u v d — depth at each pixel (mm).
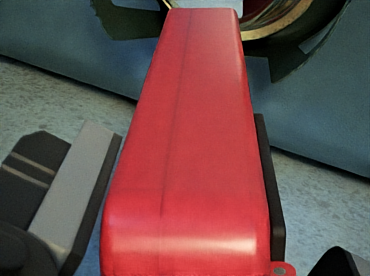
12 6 311
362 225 289
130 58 299
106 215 71
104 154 84
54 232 63
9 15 315
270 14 222
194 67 119
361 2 246
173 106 100
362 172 288
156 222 70
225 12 165
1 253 52
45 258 57
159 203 71
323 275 102
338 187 315
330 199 304
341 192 311
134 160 81
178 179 76
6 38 325
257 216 70
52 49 316
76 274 228
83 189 73
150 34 242
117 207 71
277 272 91
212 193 73
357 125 270
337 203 302
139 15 244
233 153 83
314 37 260
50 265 56
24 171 77
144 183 75
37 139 86
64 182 72
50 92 352
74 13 299
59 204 68
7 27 319
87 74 318
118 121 336
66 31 306
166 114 96
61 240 62
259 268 69
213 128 91
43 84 359
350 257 98
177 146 85
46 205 66
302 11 222
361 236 281
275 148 340
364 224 290
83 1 294
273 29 229
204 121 94
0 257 51
